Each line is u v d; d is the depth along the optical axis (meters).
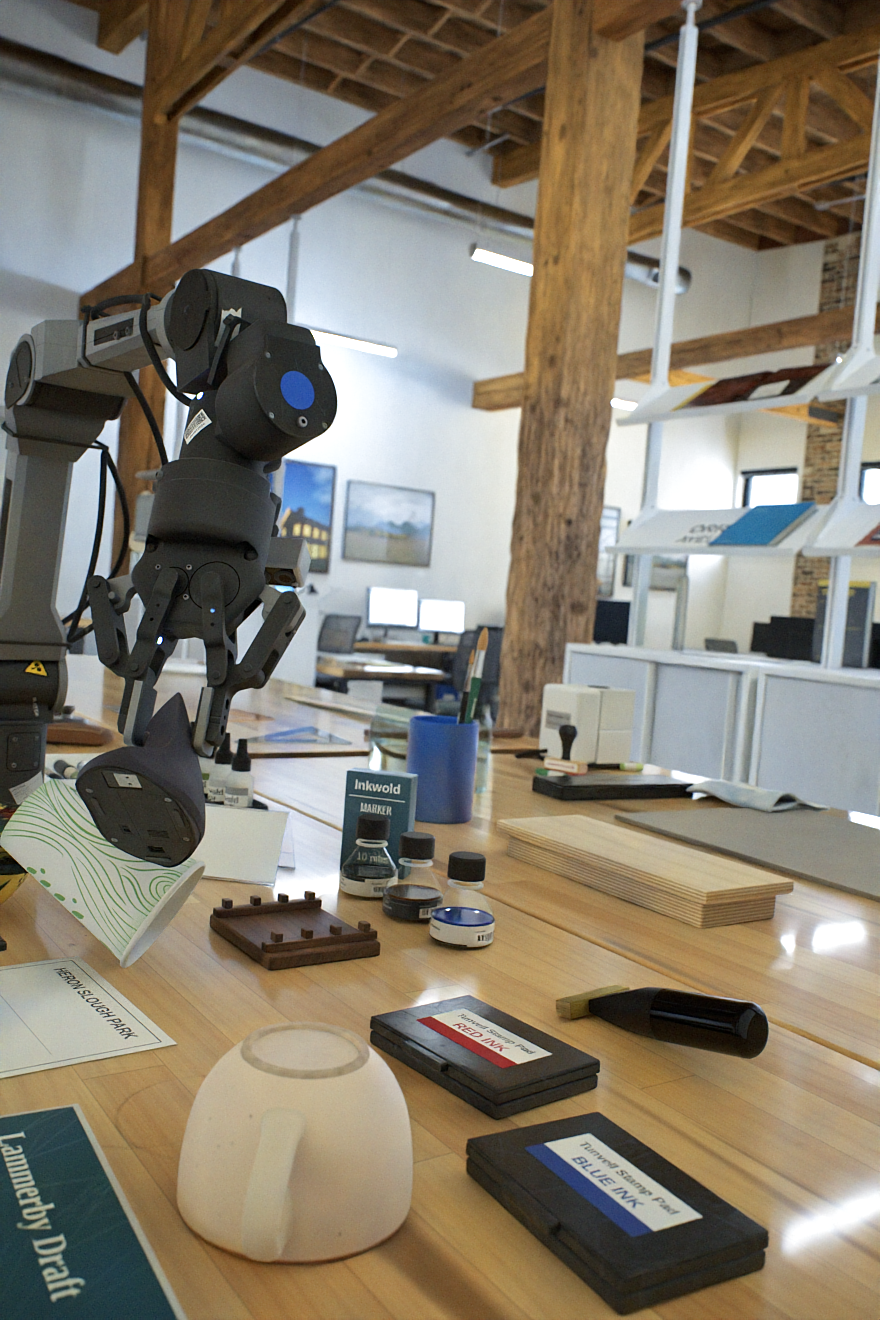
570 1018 0.655
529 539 4.345
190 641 6.757
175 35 8.291
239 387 0.639
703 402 3.599
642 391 13.368
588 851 0.971
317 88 10.595
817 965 0.802
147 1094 0.522
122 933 0.657
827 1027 0.678
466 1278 0.398
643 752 3.492
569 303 4.210
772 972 0.778
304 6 6.523
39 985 0.646
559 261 4.244
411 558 11.702
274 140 9.640
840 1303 0.401
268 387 0.631
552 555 4.285
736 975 0.765
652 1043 0.631
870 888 1.031
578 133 4.180
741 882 0.897
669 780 1.522
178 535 0.658
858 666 3.499
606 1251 0.395
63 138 9.393
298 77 10.477
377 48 9.586
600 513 4.395
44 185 9.341
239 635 6.518
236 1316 0.368
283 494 10.780
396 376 11.426
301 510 10.904
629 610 9.577
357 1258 0.405
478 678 1.251
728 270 14.011
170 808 0.597
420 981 0.704
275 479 6.524
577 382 4.270
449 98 4.940
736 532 3.462
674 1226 0.415
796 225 13.696
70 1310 0.341
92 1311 0.341
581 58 4.177
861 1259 0.430
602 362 4.332
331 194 6.074
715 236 13.787
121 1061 0.555
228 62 7.301
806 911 0.953
